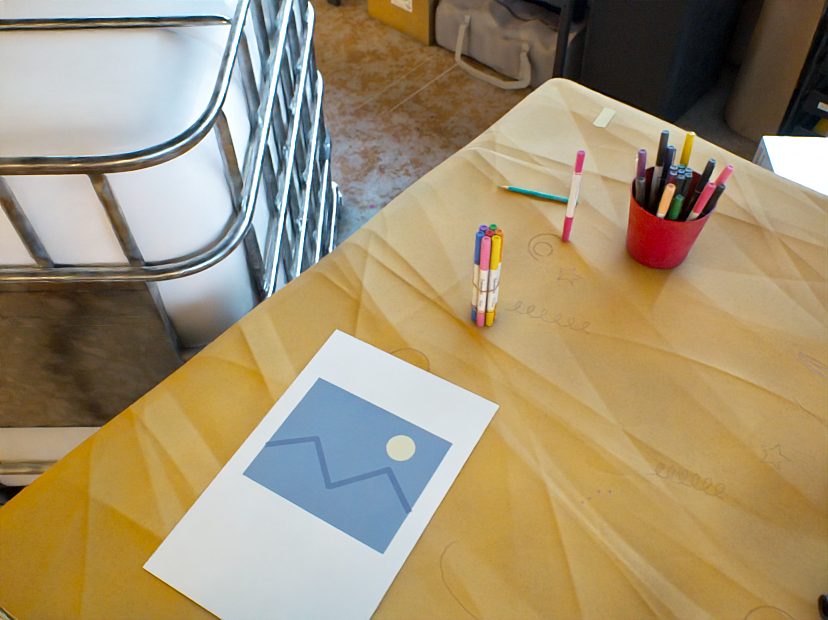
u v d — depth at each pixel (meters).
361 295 1.236
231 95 1.311
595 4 2.651
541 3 3.194
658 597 0.930
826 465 1.033
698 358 1.145
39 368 1.380
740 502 1.003
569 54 2.897
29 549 0.987
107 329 1.290
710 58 2.813
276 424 1.090
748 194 1.358
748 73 2.702
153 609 0.936
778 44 2.562
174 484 1.038
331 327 1.197
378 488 1.026
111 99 1.153
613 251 1.282
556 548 0.971
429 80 3.113
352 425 1.086
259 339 1.186
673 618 0.915
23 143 1.118
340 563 0.964
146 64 1.211
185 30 1.294
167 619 0.928
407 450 1.060
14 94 1.166
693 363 1.139
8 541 0.994
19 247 1.189
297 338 1.186
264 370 1.150
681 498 1.008
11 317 1.268
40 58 1.224
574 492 1.017
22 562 0.976
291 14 1.768
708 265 1.258
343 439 1.073
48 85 1.178
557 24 2.977
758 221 1.317
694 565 0.953
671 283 1.236
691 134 1.169
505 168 1.416
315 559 0.968
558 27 2.970
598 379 1.126
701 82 2.892
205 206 1.201
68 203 1.132
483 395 1.114
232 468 1.049
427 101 3.028
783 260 1.261
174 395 1.126
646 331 1.178
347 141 2.888
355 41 3.299
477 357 1.155
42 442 1.660
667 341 1.165
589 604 0.927
